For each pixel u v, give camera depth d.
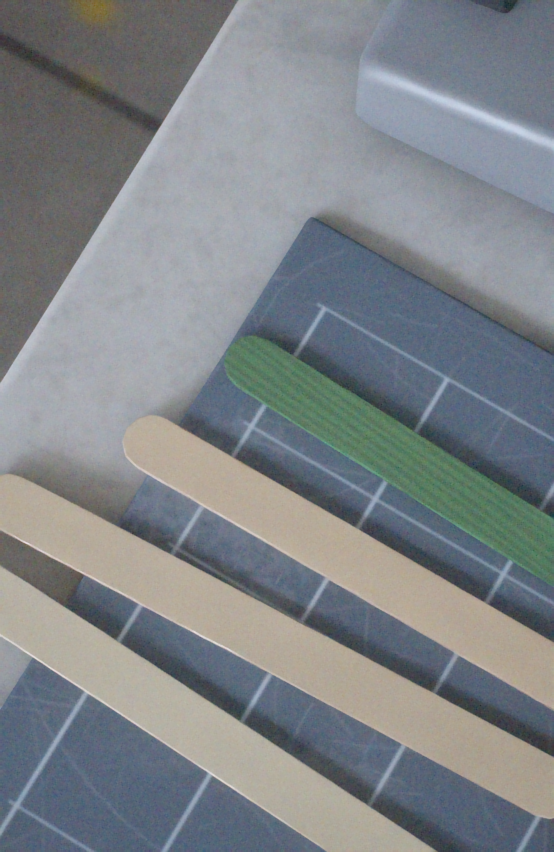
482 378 0.368
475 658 0.356
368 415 0.365
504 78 0.347
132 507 0.363
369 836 0.350
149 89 1.165
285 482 0.364
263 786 0.352
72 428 0.369
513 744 0.353
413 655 0.358
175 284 0.375
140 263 0.376
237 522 0.361
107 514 0.366
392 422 0.365
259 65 0.384
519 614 0.360
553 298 0.375
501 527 0.361
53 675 0.357
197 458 0.363
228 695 0.357
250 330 0.370
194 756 0.353
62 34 1.172
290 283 0.372
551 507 0.364
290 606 0.360
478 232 0.377
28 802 0.353
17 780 0.354
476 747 0.353
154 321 0.373
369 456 0.363
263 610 0.358
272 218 0.378
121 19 1.174
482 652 0.356
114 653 0.356
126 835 0.352
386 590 0.358
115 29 1.172
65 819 0.352
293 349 0.369
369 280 0.372
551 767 0.352
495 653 0.356
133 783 0.354
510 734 0.354
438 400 0.367
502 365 0.369
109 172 1.155
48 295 1.140
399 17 0.353
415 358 0.369
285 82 0.383
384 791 0.353
